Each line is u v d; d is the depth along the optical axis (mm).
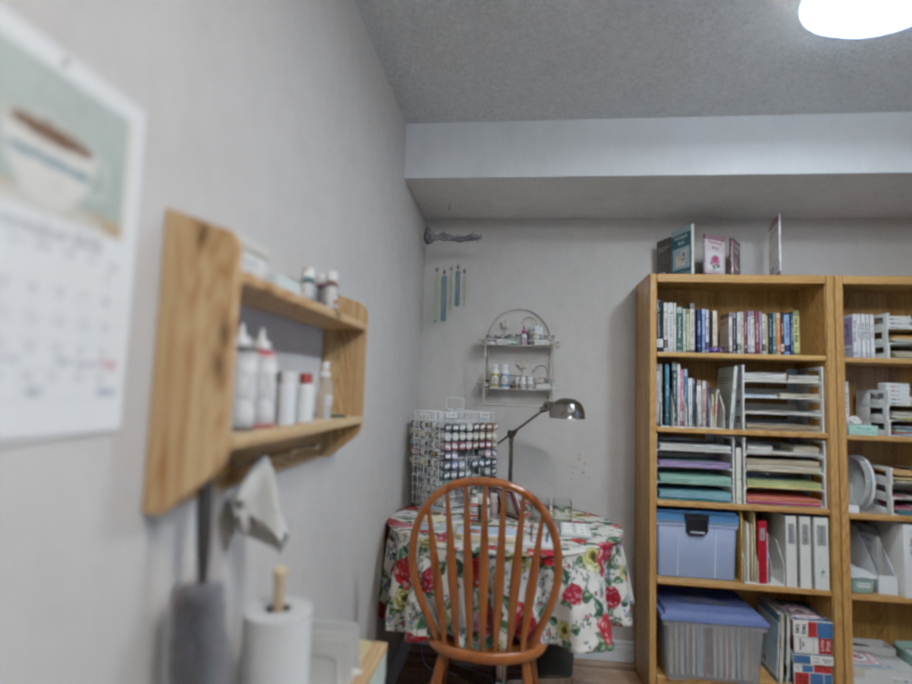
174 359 815
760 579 2452
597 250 2964
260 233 1145
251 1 1087
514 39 1887
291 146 1287
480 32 1856
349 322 1347
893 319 2510
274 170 1203
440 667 1877
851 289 2706
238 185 1053
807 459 2619
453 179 2488
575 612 1878
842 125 2294
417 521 1833
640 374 2745
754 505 2467
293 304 1049
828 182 2379
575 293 2957
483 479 1791
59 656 663
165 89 834
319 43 1446
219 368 805
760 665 2370
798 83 2093
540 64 2026
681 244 2657
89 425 694
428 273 3060
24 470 611
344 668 1157
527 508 2599
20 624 610
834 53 1905
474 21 1802
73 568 681
